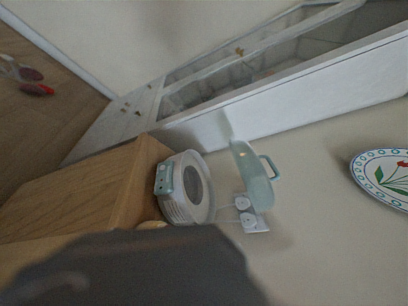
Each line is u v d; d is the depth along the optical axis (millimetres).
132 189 221
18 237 269
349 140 465
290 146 539
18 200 393
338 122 521
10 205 393
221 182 562
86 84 1020
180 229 80
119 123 653
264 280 340
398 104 475
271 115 480
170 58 967
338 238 335
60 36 782
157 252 57
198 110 421
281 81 355
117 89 1127
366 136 452
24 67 663
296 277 323
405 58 341
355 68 348
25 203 359
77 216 235
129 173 236
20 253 235
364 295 273
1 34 665
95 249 55
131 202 210
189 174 393
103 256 52
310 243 349
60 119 762
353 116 512
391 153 383
